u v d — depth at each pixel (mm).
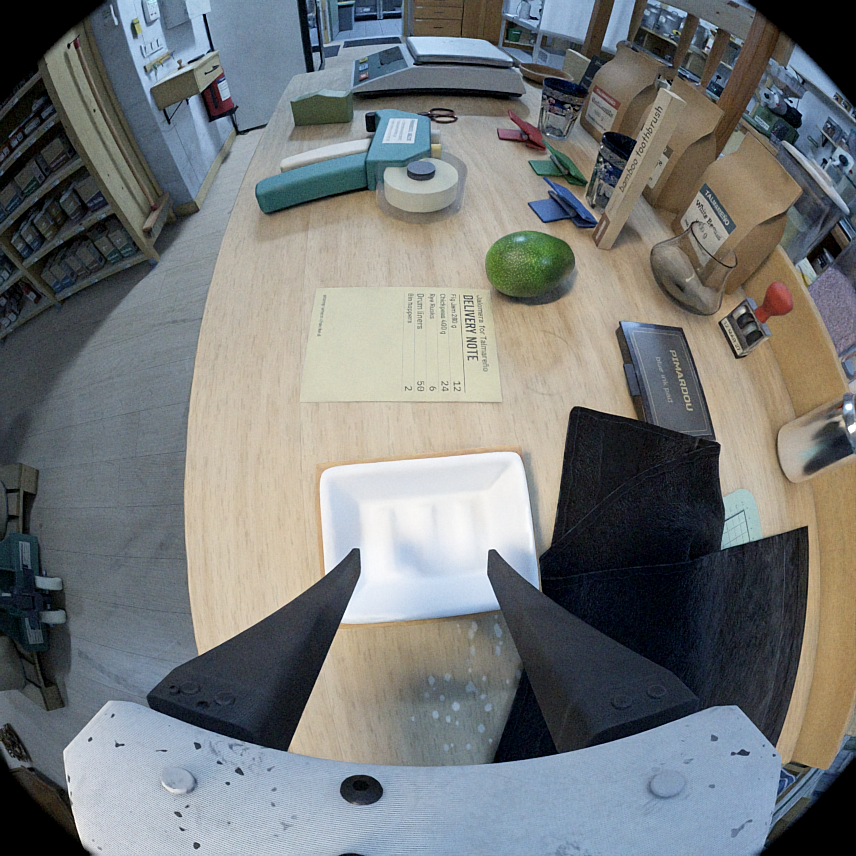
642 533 228
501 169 364
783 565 225
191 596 217
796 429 234
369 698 203
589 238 332
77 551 981
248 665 66
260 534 234
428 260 309
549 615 96
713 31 750
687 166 286
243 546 231
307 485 246
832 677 142
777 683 183
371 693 204
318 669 89
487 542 216
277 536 235
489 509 221
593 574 216
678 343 277
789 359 279
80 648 847
